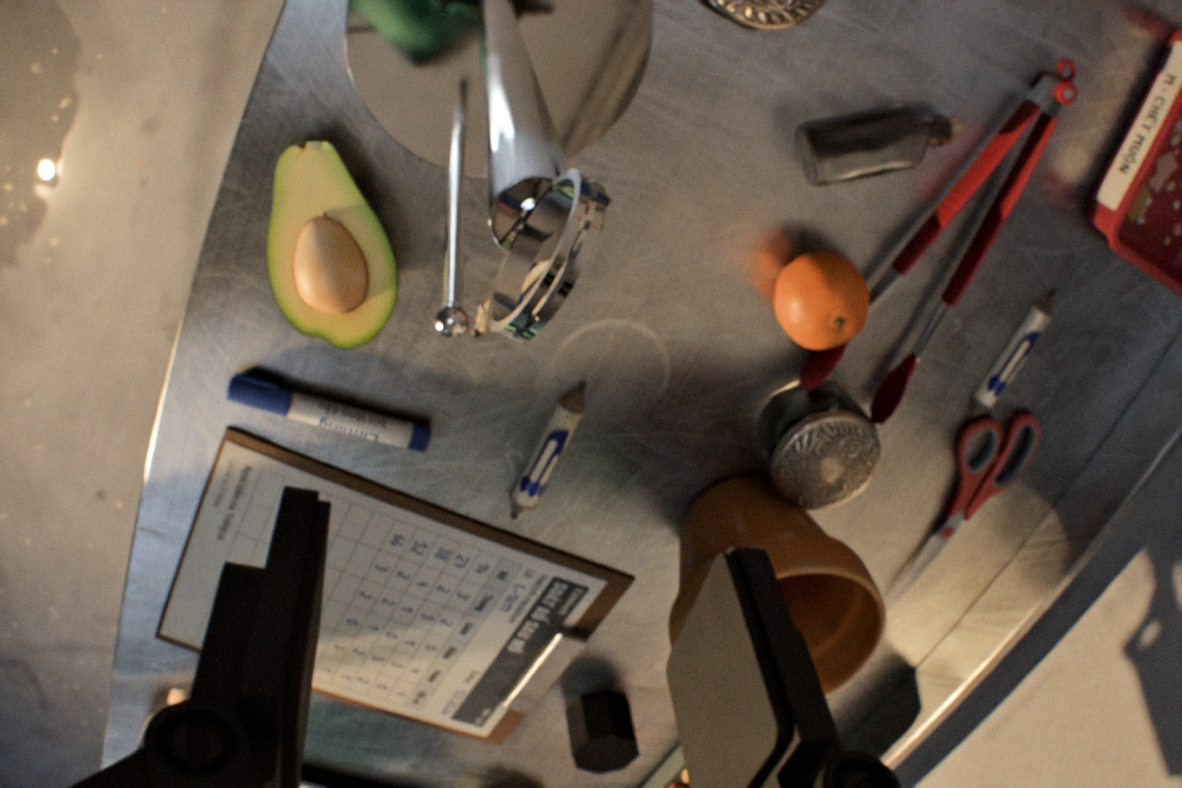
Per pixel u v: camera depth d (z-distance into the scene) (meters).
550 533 0.647
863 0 0.462
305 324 0.494
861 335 0.585
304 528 0.117
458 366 0.564
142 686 0.697
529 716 0.759
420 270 0.526
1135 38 0.480
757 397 0.603
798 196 0.526
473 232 0.517
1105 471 0.655
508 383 0.575
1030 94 0.491
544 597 0.676
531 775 0.810
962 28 0.474
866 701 0.811
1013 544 0.718
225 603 0.113
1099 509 0.649
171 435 0.566
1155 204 0.546
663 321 0.563
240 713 0.095
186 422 0.562
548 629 0.696
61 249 1.365
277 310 0.528
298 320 0.493
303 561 0.112
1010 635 0.697
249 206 0.490
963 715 0.811
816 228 0.539
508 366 0.569
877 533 0.687
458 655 0.702
